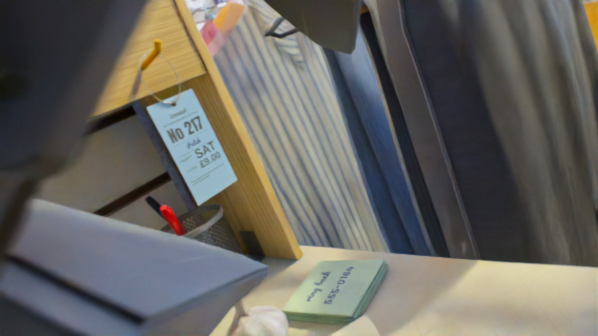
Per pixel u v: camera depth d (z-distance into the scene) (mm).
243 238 546
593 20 1499
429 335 310
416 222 737
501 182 389
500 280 333
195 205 593
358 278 392
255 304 444
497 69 392
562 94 501
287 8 114
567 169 496
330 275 415
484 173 392
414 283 373
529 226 407
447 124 391
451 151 399
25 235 60
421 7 361
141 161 555
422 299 349
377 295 377
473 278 348
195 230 435
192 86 464
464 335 297
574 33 603
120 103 371
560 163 476
